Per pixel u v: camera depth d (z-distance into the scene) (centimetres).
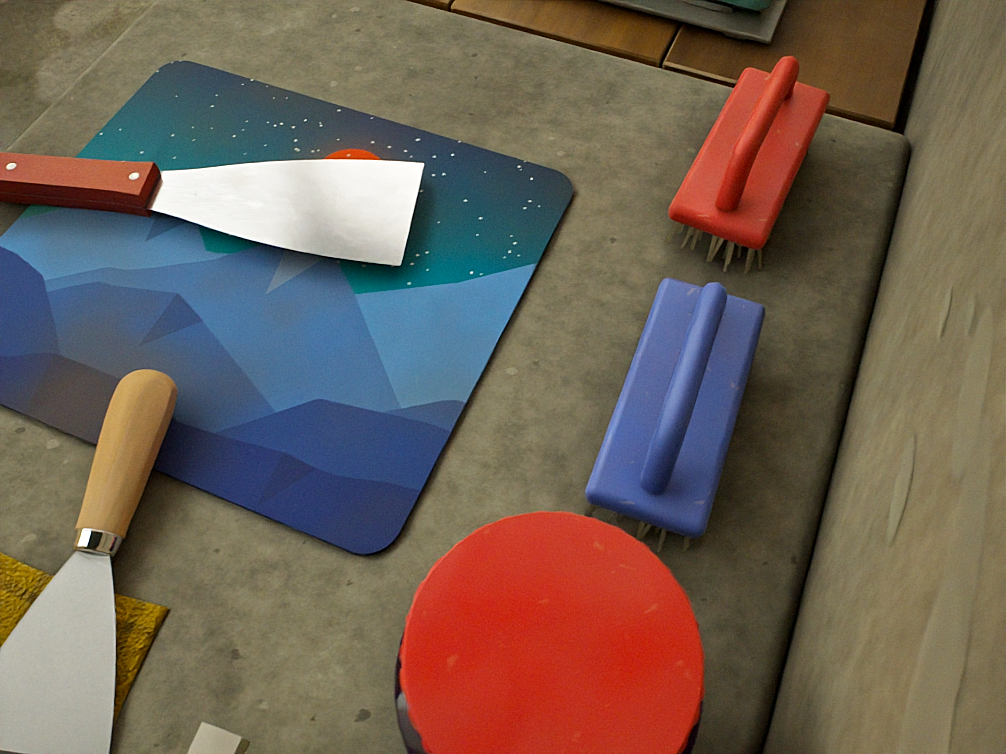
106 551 43.8
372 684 41.9
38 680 41.4
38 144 61.0
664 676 31.0
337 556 45.2
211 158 59.7
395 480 47.1
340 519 46.0
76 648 42.1
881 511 35.3
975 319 31.6
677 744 29.8
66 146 60.9
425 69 64.9
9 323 52.6
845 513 41.8
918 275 44.4
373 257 53.7
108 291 53.8
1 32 192.1
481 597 32.5
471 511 46.5
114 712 41.1
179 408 49.5
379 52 65.9
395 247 54.1
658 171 59.4
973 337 31.1
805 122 56.6
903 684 25.7
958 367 31.6
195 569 44.9
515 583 32.7
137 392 46.7
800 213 57.4
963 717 20.8
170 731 40.8
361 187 56.8
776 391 50.3
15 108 179.3
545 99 63.2
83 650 42.0
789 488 47.2
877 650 29.3
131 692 41.7
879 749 25.7
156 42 66.7
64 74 184.7
